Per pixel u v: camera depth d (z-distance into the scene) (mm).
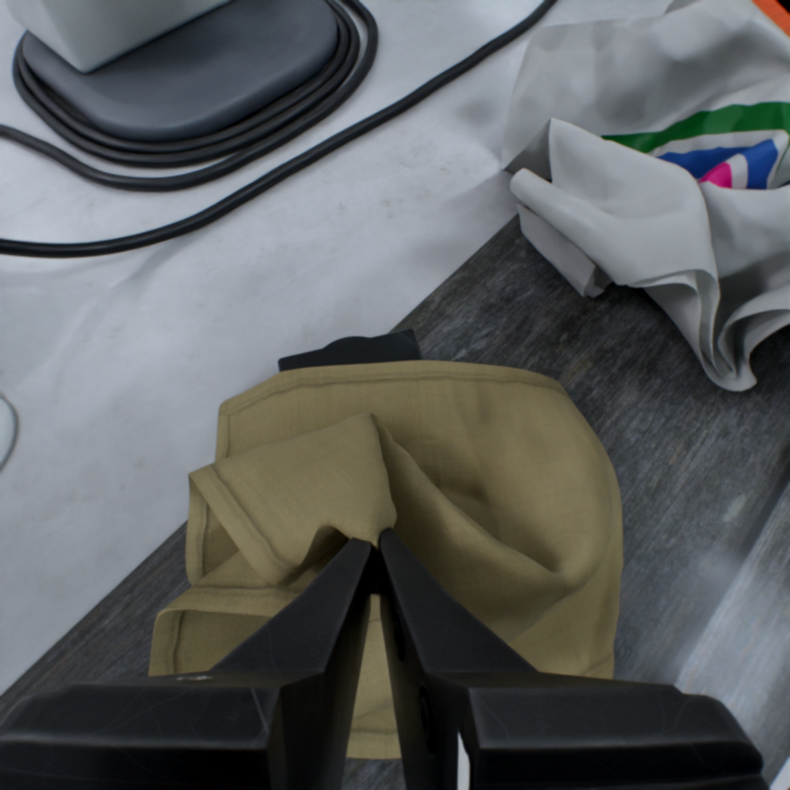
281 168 248
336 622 76
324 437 142
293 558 114
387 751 148
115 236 238
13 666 160
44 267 231
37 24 255
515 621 121
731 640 161
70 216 244
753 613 165
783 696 154
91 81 260
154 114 249
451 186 251
